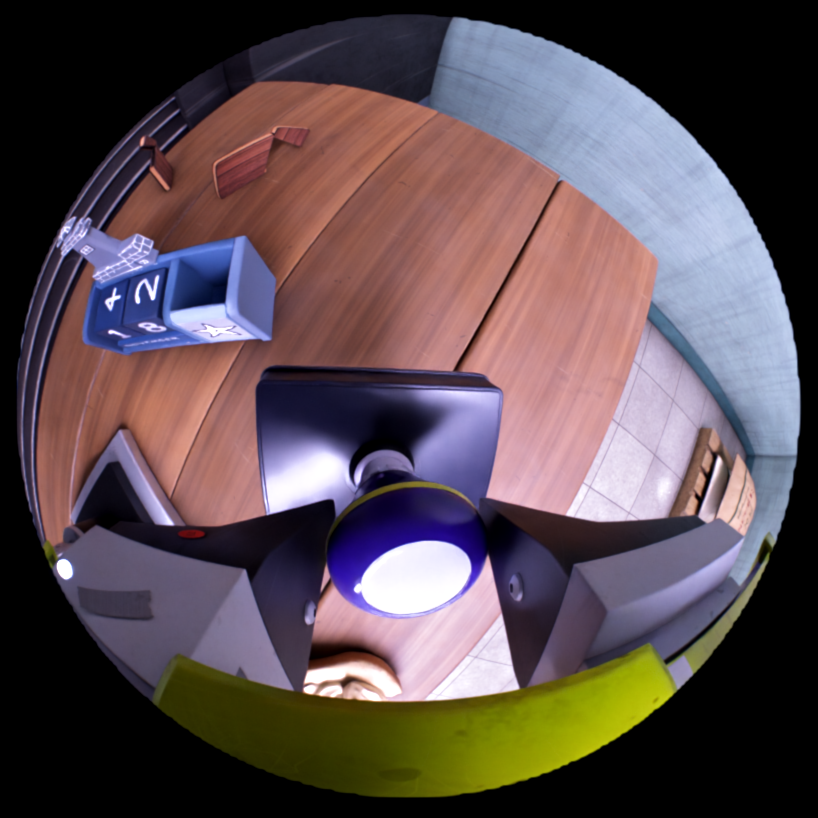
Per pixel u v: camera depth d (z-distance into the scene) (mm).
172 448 245
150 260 169
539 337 277
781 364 598
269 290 242
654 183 648
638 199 770
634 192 755
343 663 227
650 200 731
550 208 285
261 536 56
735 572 969
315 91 268
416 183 273
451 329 270
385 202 269
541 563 50
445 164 276
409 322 267
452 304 271
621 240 292
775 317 495
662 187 634
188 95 187
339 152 267
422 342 268
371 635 255
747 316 719
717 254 658
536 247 280
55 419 225
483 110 788
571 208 287
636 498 1269
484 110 786
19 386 150
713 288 813
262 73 251
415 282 269
